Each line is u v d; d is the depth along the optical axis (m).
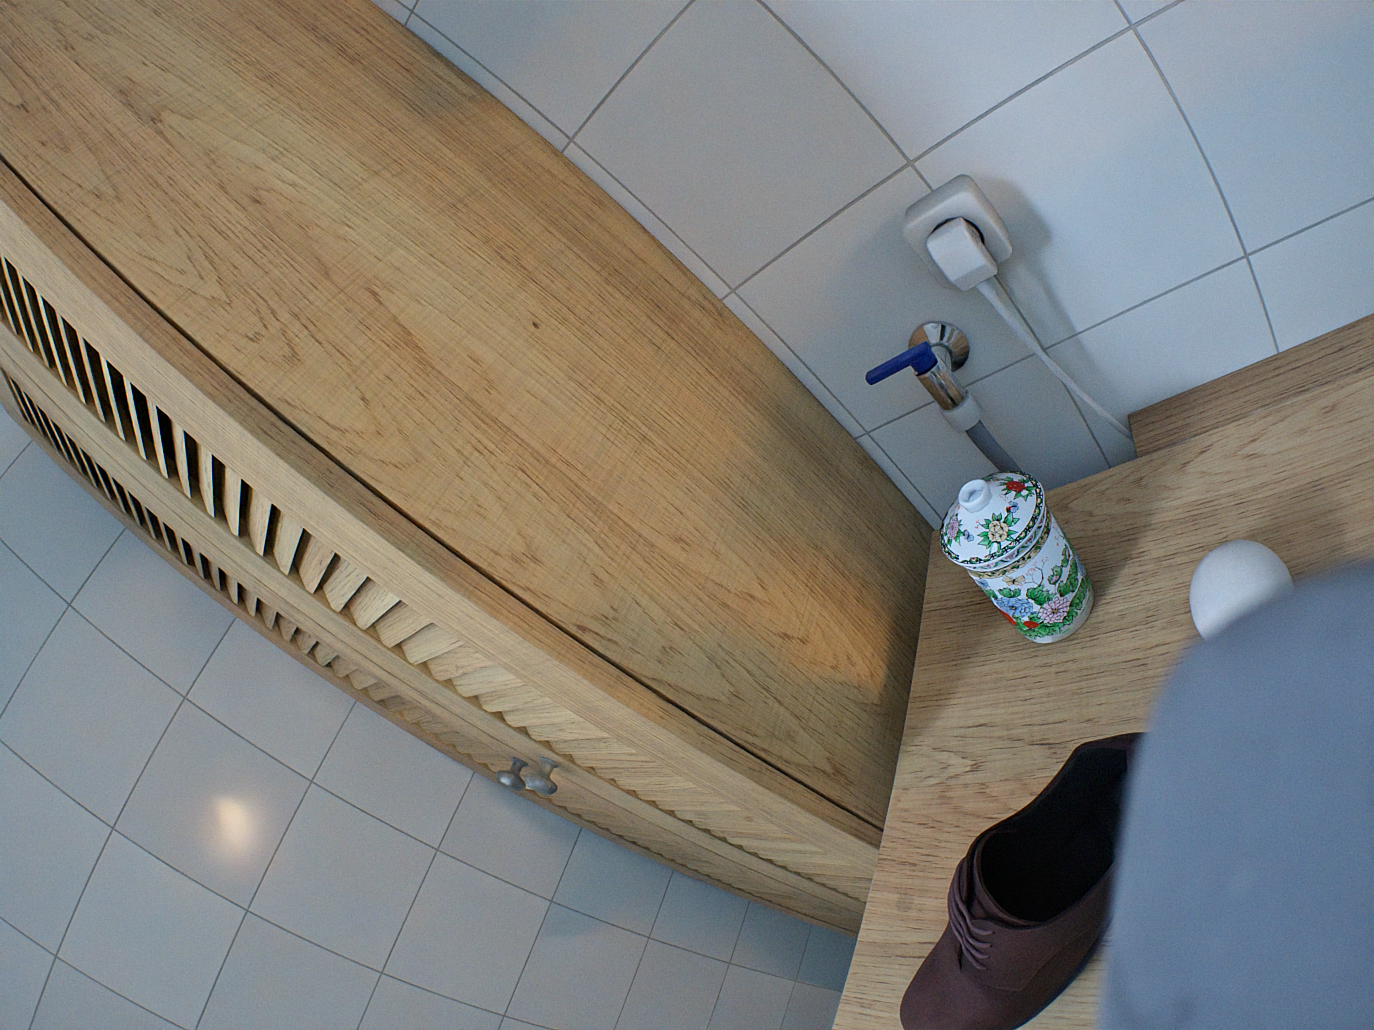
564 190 0.469
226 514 0.410
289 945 0.596
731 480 0.494
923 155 0.398
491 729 0.561
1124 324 0.435
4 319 0.298
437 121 0.401
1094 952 0.258
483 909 0.783
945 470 0.630
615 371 0.448
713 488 0.478
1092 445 0.537
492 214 0.413
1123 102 0.306
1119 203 0.363
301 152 0.319
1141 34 0.264
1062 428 0.537
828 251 0.489
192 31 0.269
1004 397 0.537
